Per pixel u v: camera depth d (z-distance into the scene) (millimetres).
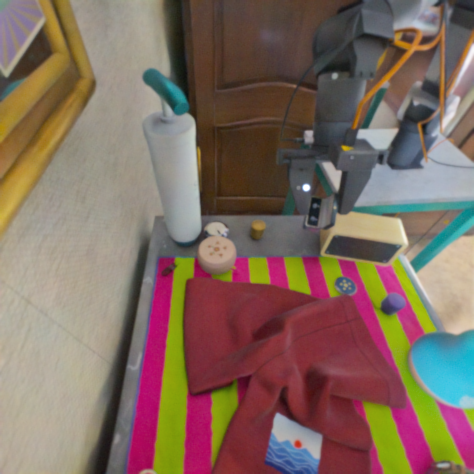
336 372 338
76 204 273
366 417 338
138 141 496
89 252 300
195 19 711
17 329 190
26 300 200
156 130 314
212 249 453
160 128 316
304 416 318
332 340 389
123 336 409
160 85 283
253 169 1109
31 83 172
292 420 329
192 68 824
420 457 315
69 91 223
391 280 468
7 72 154
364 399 335
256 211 1343
